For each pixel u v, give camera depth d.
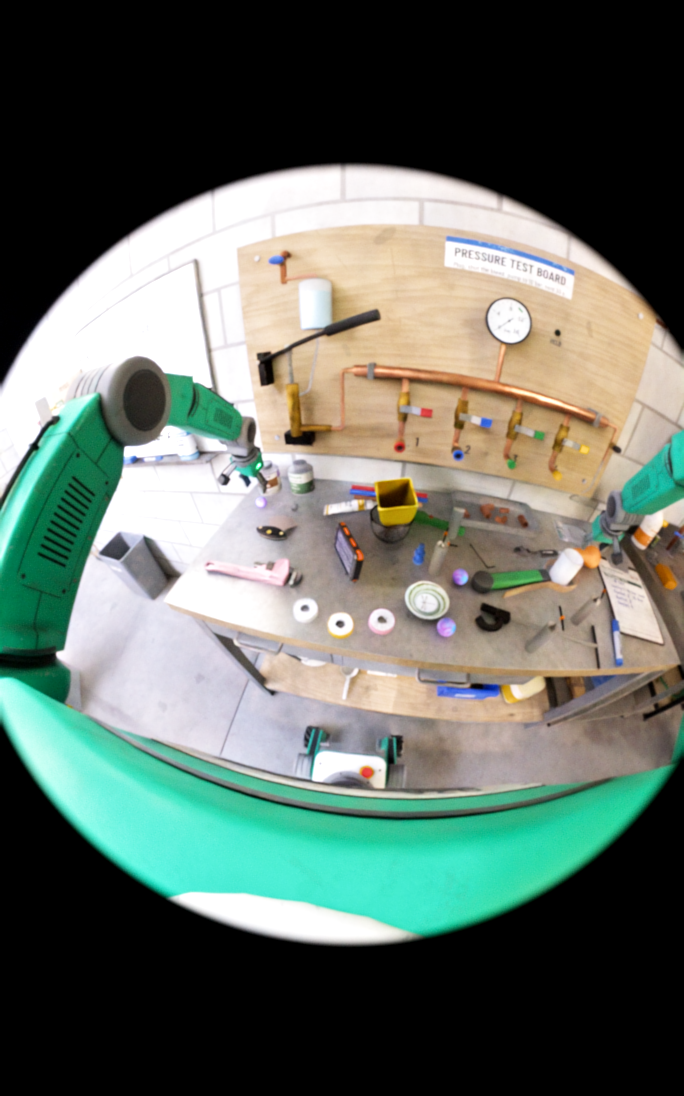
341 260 0.345
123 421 0.170
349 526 0.727
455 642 0.472
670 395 0.349
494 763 0.899
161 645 1.342
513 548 0.662
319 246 0.323
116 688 1.090
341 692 1.048
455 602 0.540
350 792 0.120
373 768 0.663
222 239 0.357
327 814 0.067
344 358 0.517
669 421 0.402
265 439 0.711
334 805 0.085
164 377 0.204
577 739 0.882
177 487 1.094
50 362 0.583
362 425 0.634
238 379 0.701
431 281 0.351
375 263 0.343
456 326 0.412
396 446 0.560
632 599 0.498
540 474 0.601
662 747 0.634
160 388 0.202
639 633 0.420
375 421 0.620
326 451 0.708
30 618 0.102
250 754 0.965
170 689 1.151
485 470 0.643
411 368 0.475
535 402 0.446
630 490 0.303
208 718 1.069
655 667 0.357
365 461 0.850
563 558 0.529
